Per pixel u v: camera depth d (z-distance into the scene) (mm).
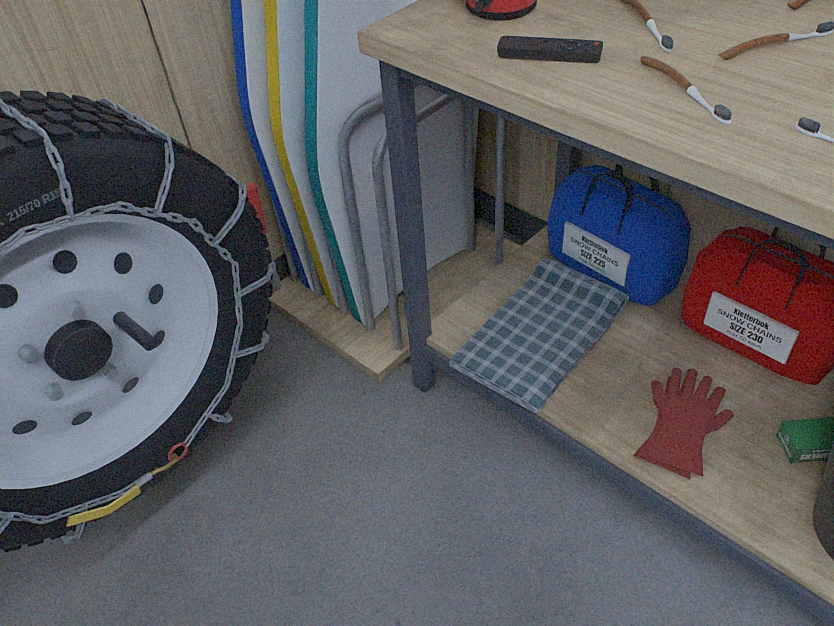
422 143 1763
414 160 1361
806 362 1474
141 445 1271
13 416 1106
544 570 1481
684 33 1110
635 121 953
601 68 1053
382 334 1914
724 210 1670
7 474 1115
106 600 1493
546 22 1164
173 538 1578
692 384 1537
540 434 1706
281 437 1743
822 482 1270
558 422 1509
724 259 1497
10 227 921
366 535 1556
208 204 1118
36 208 928
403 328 1925
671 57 1062
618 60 1066
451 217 2002
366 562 1514
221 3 1574
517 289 1786
